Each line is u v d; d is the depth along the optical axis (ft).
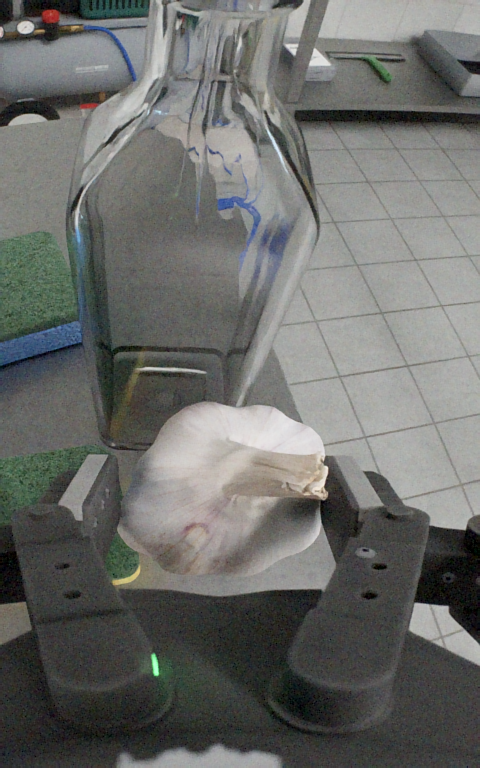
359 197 5.219
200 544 0.506
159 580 0.868
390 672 0.202
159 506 0.518
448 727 0.200
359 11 5.176
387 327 4.581
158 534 0.517
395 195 5.301
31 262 0.972
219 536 0.505
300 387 4.247
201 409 0.556
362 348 4.462
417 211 5.239
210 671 0.240
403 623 0.236
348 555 0.309
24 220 1.143
